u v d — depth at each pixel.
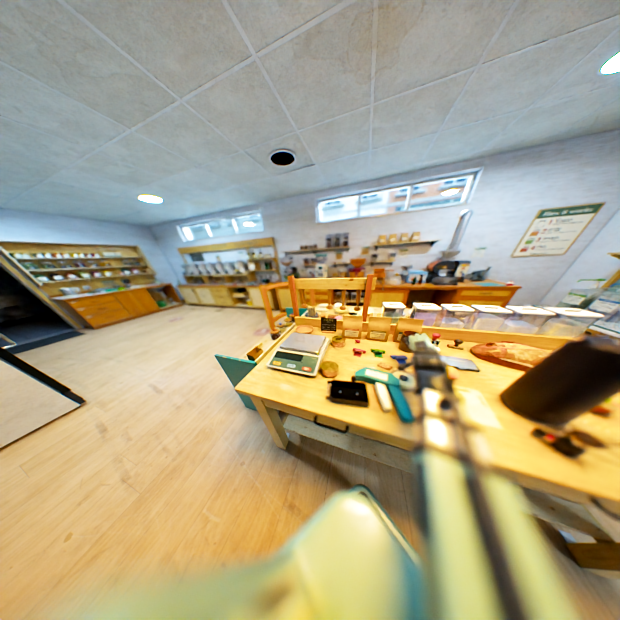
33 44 0.730
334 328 0.971
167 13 0.664
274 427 0.795
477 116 1.285
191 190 2.262
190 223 3.698
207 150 1.483
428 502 0.196
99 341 2.624
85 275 3.162
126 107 1.041
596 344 0.316
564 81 1.047
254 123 1.222
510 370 0.601
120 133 1.238
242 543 0.663
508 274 2.381
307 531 0.268
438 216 2.270
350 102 1.101
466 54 0.868
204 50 0.786
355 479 0.831
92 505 0.796
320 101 1.081
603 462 0.338
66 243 2.917
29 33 0.696
